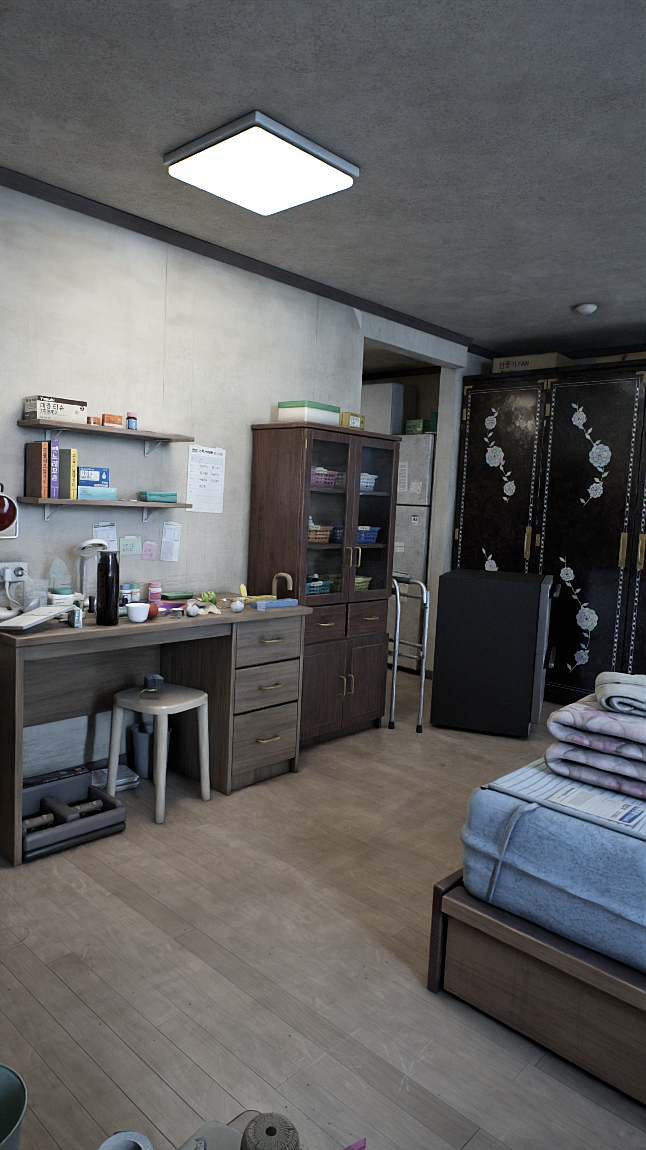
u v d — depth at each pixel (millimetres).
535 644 3789
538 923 1635
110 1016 1677
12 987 1759
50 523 2849
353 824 2742
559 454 4501
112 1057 1556
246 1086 1496
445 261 3311
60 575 2901
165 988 1782
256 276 3472
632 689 1831
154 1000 1737
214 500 3419
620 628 4284
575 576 4459
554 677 4576
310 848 2536
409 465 5175
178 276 3159
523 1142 1395
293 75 1920
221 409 3399
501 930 1648
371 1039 1644
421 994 1804
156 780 2667
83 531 2954
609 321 4200
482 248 3124
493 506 4824
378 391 5814
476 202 2659
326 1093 1488
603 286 3564
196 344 3262
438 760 3481
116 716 2772
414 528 5165
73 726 3008
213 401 3361
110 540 3044
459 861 2494
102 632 2430
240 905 2160
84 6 1686
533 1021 1637
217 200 2752
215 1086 1492
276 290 3571
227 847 2515
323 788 3074
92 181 2636
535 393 4594
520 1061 1600
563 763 1810
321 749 3557
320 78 1928
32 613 2416
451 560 5078
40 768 2920
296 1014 1713
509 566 4760
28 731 2868
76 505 2921
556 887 1587
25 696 2798
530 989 1639
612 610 4312
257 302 3492
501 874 1686
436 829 2733
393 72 1886
